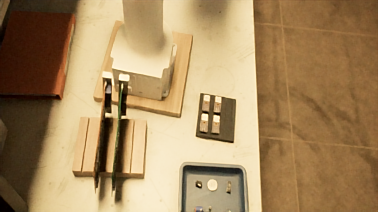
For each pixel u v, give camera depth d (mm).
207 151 759
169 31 778
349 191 1564
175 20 914
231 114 793
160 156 746
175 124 782
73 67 828
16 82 774
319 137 1672
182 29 902
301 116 1716
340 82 1822
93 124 743
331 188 1564
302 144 1649
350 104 1767
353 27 1997
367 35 1979
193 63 858
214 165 722
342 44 1936
